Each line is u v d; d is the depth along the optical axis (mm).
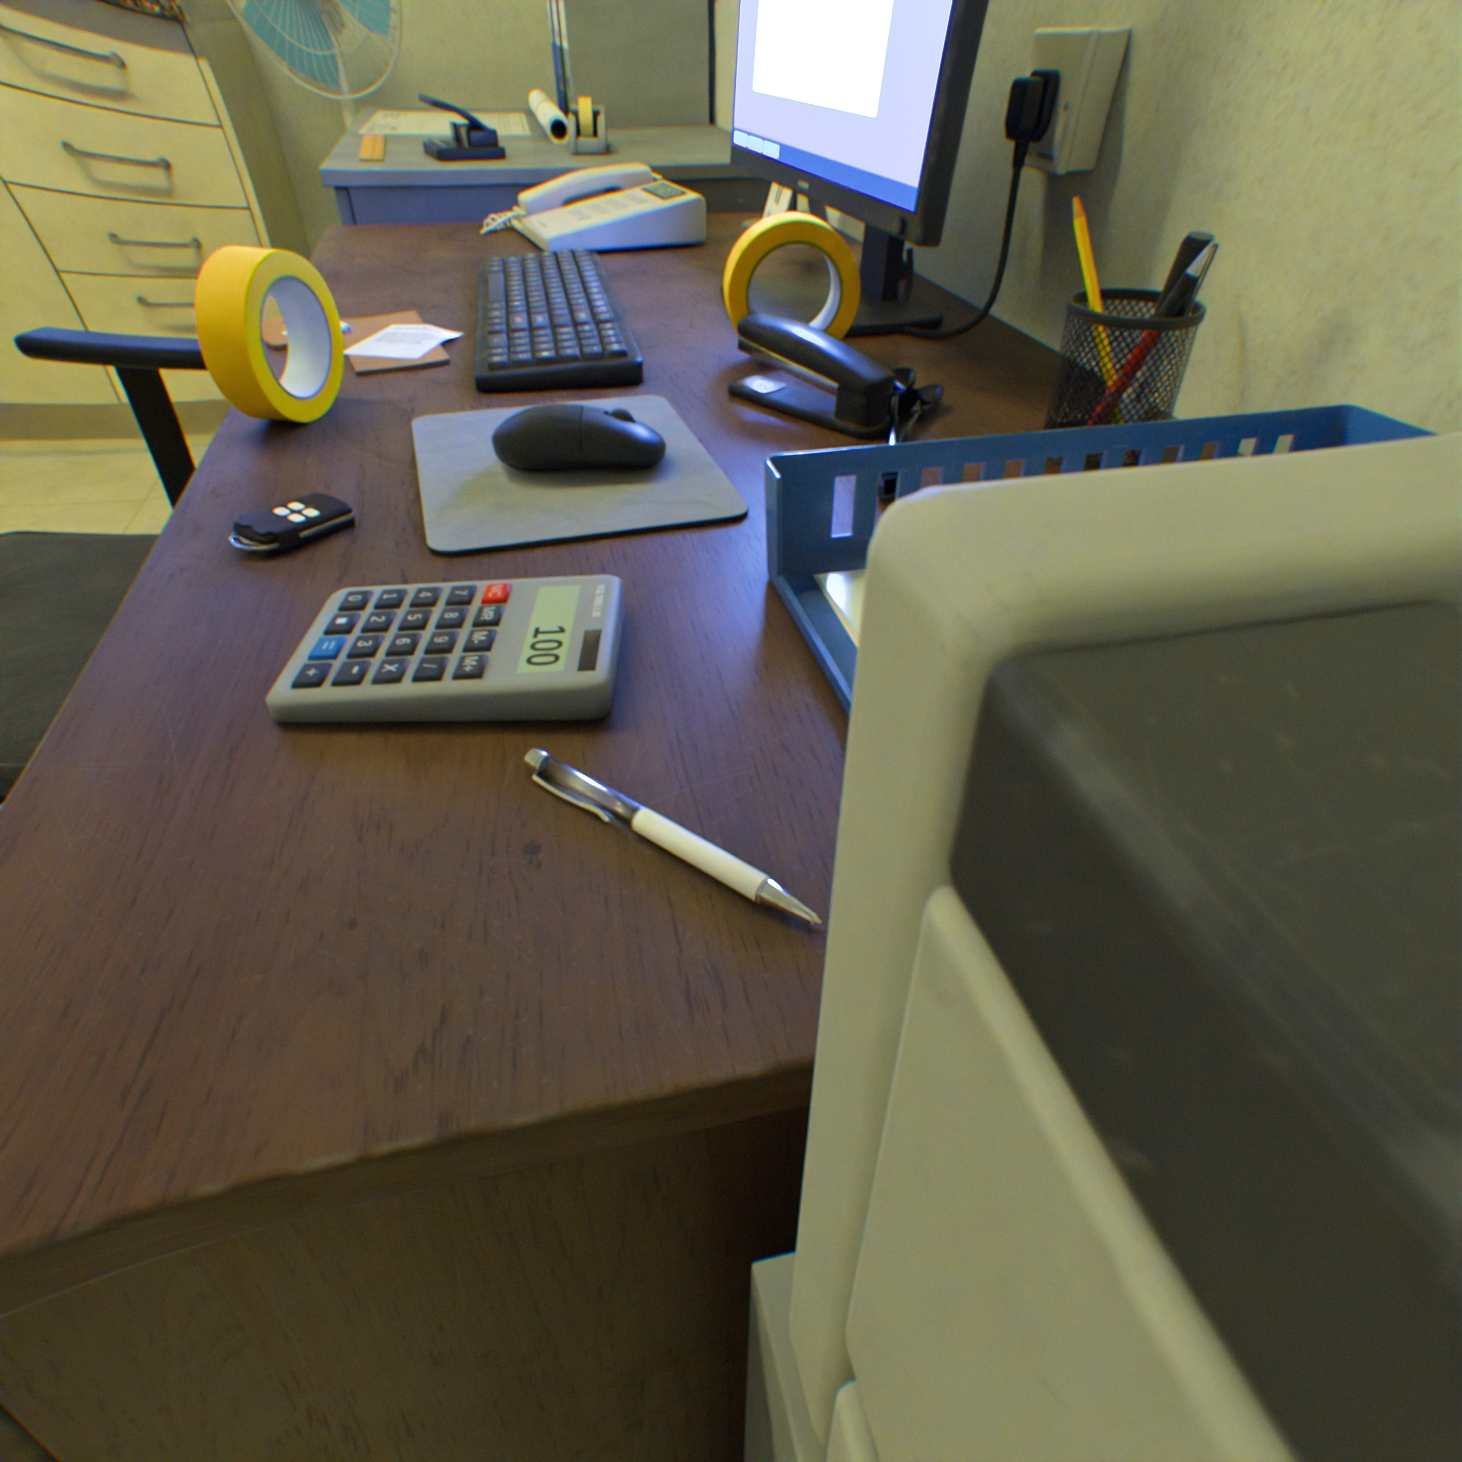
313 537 537
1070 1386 89
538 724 402
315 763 380
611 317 840
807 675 433
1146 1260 75
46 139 2176
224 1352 308
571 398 741
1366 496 104
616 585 459
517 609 445
